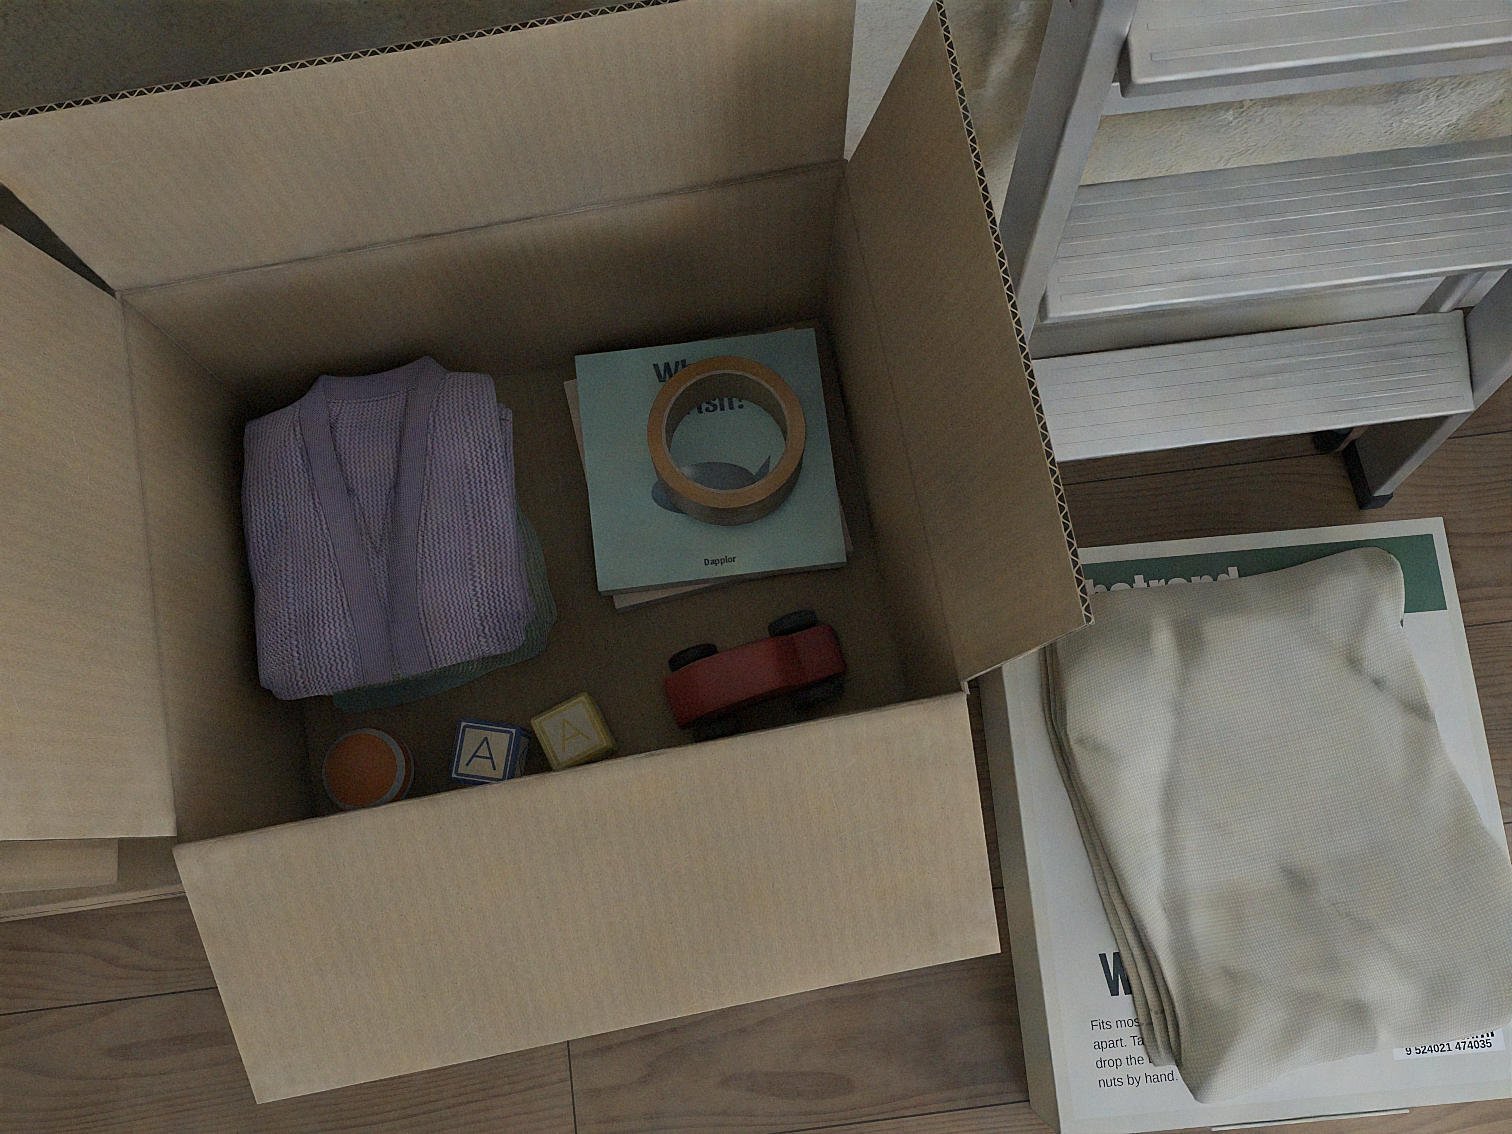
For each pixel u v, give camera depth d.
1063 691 1.137
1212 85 0.687
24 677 0.568
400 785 0.838
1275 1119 1.111
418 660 0.778
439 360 0.886
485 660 0.816
